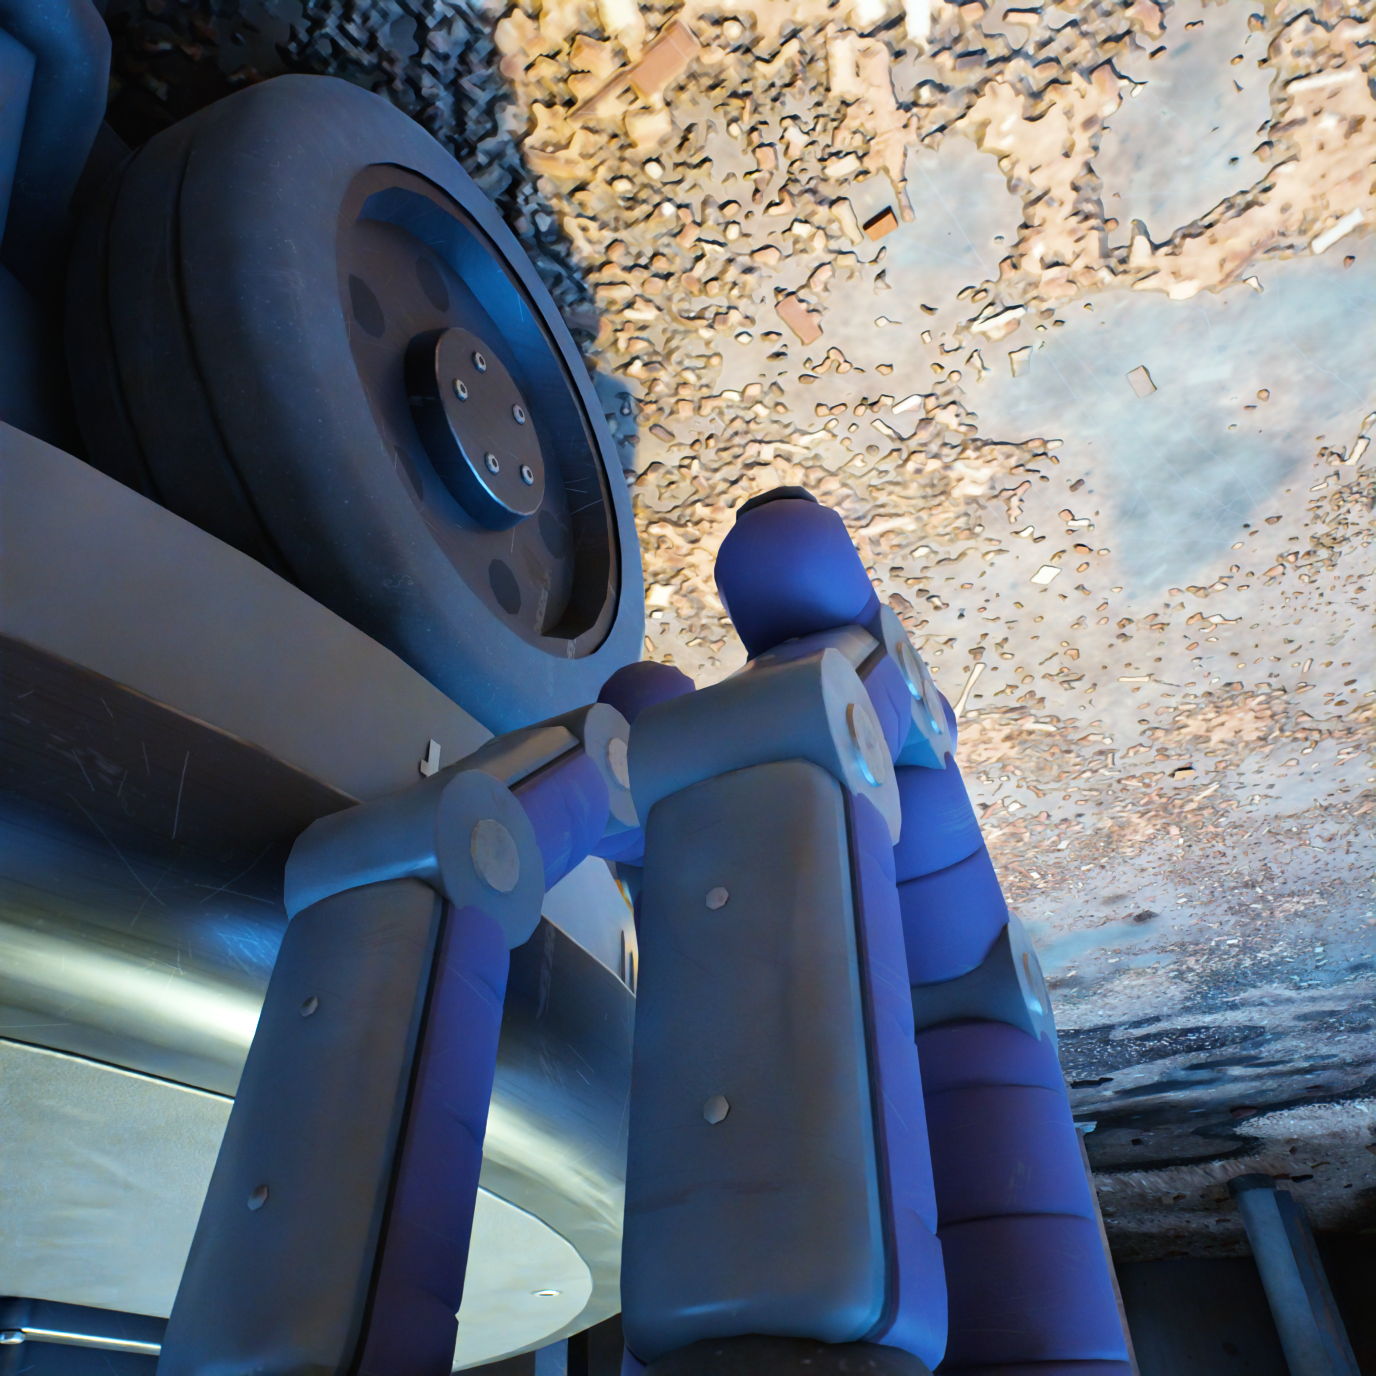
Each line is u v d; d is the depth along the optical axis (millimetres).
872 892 98
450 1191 104
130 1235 222
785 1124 81
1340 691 554
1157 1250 1642
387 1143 101
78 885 130
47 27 195
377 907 117
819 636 138
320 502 209
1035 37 302
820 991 87
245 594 179
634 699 198
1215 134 326
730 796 103
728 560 145
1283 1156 1270
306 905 126
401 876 121
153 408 210
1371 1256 1705
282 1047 110
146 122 310
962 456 420
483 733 223
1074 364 389
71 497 162
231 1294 94
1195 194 341
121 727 138
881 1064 87
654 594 474
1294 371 396
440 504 263
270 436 206
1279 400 406
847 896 95
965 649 514
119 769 136
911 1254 79
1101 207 343
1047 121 321
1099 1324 129
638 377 385
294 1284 93
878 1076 86
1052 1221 134
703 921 95
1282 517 454
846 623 145
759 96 312
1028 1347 126
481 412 279
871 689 127
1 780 125
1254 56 309
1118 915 752
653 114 314
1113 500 442
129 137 313
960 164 330
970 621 498
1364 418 415
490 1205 216
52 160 214
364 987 111
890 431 409
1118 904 738
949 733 165
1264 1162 1285
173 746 143
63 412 233
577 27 295
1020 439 415
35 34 195
